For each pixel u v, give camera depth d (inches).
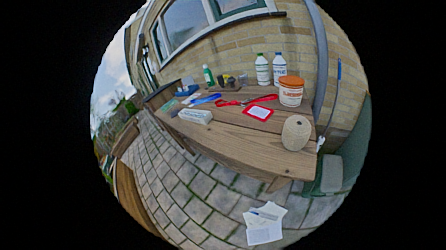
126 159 52.00
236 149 9.96
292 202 18.22
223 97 21.24
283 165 7.01
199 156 47.09
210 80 29.88
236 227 15.91
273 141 9.44
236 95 20.41
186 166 42.72
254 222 16.51
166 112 24.78
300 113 11.47
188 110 18.58
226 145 10.73
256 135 10.77
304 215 10.78
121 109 166.69
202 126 14.71
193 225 16.37
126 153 60.86
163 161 47.33
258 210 20.42
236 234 12.98
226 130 12.71
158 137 70.55
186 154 49.50
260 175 23.91
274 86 19.87
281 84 12.31
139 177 35.63
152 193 27.37
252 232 12.74
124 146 64.82
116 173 15.26
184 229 13.46
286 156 7.59
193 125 15.56
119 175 17.33
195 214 21.38
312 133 8.23
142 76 100.03
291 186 23.69
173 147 56.34
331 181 9.02
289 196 20.80
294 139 6.55
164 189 31.00
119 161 27.49
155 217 14.04
